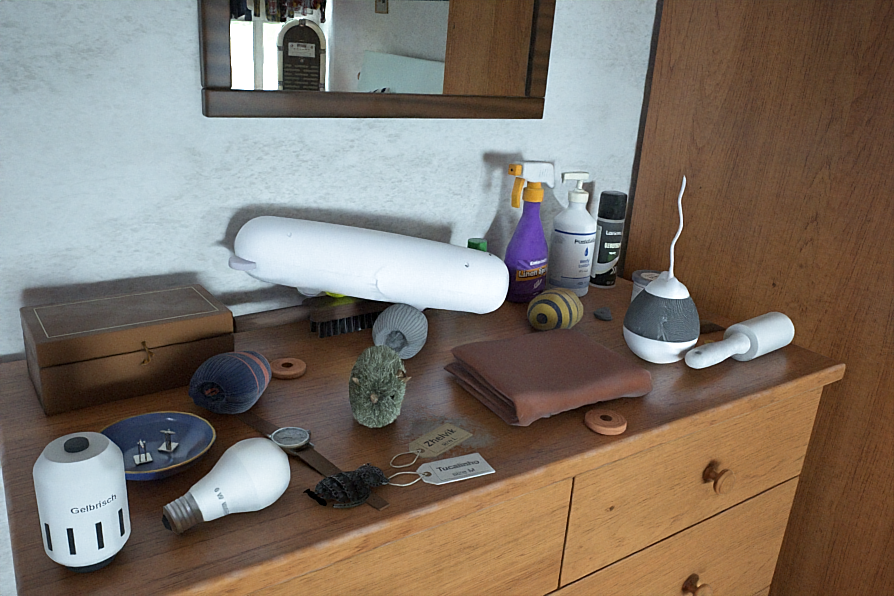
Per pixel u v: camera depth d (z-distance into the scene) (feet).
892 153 3.145
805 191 3.501
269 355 2.924
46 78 2.570
